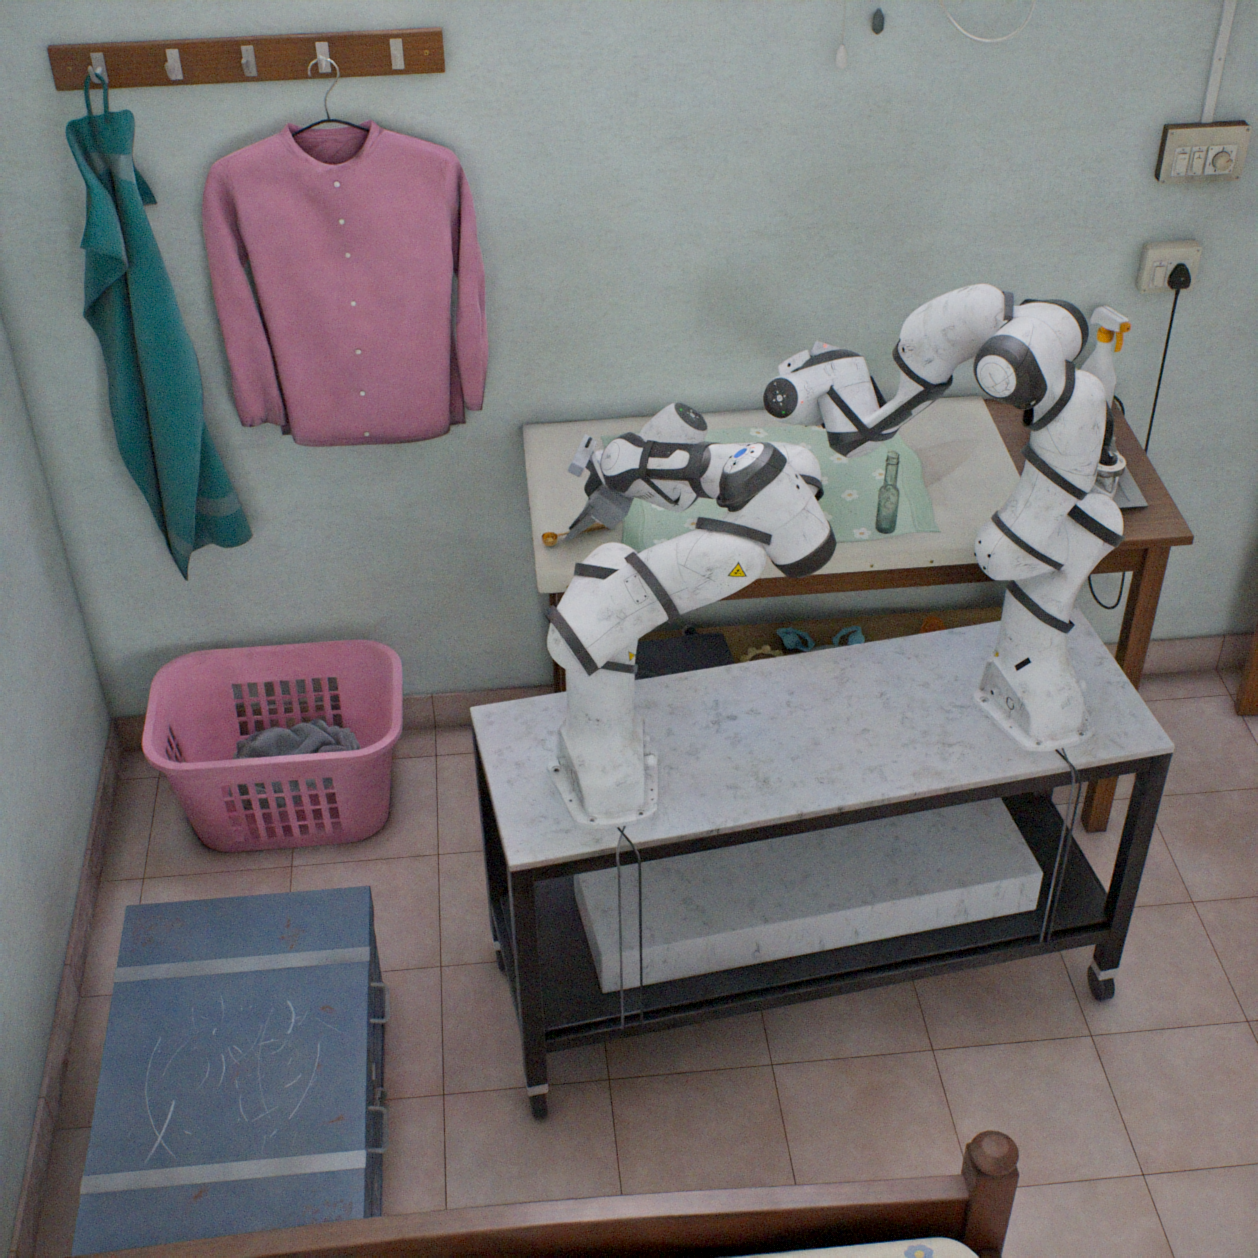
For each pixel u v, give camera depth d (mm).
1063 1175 3103
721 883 3210
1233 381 3651
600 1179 3105
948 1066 3285
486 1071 3284
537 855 2794
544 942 3238
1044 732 2973
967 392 3600
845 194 3292
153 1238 2668
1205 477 3802
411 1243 2383
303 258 3182
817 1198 2444
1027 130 3248
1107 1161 3125
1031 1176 3102
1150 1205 3056
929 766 2944
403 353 3333
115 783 3862
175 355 3212
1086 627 3223
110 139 2975
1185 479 3799
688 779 2925
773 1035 3343
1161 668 4133
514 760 2963
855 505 3291
